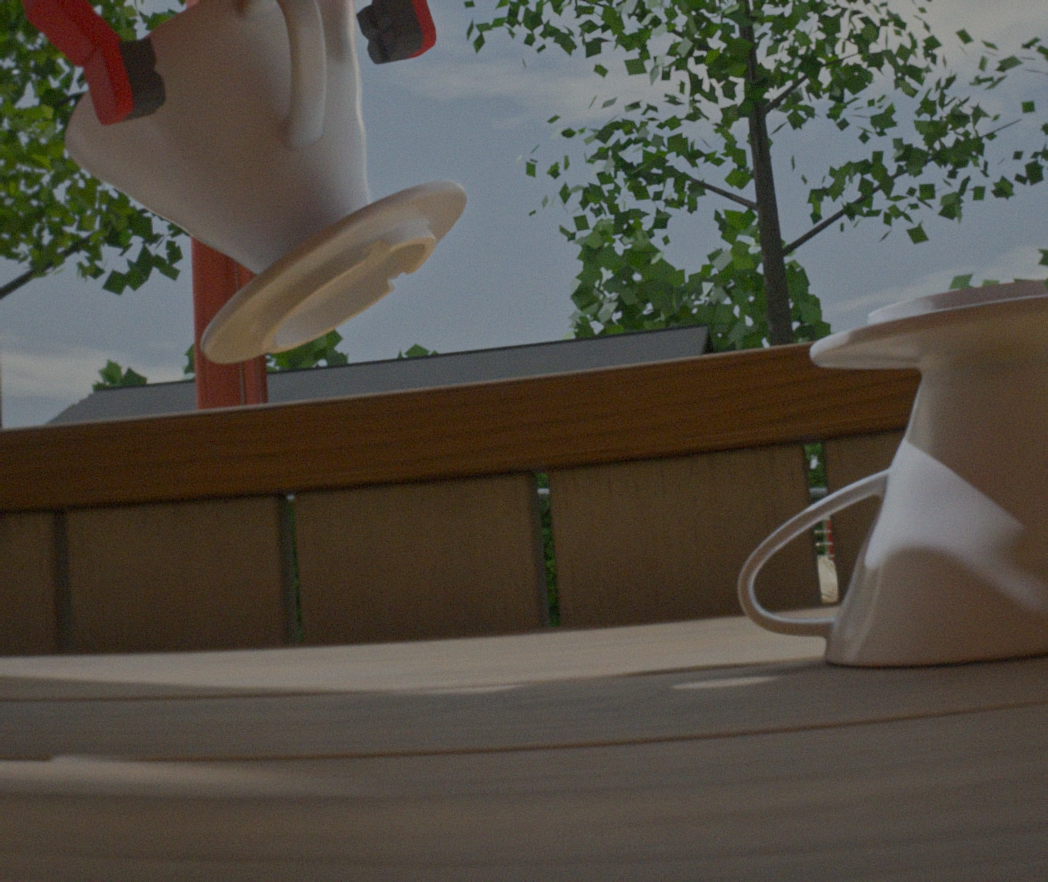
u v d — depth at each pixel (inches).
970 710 9.54
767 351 25.68
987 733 8.23
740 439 25.43
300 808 7.88
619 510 26.89
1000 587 12.34
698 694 12.35
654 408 25.82
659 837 6.39
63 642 28.71
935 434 13.66
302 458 26.90
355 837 6.93
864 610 13.22
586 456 25.90
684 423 25.66
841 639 13.36
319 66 15.99
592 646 19.13
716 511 26.53
